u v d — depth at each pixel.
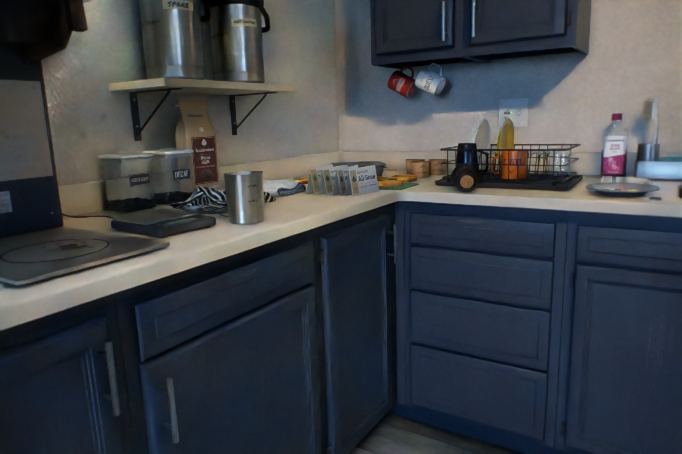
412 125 2.369
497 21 1.790
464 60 2.181
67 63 1.413
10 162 1.110
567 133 2.026
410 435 1.920
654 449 1.485
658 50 1.818
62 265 0.869
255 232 1.155
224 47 1.700
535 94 2.063
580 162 2.005
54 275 0.833
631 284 1.434
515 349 1.645
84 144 1.473
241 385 1.189
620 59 1.885
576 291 1.513
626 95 1.895
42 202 1.176
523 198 1.531
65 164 1.432
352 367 1.622
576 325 1.531
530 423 1.663
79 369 0.849
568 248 1.523
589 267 1.484
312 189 1.754
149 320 0.951
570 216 1.504
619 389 1.507
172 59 1.478
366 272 1.649
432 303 1.775
